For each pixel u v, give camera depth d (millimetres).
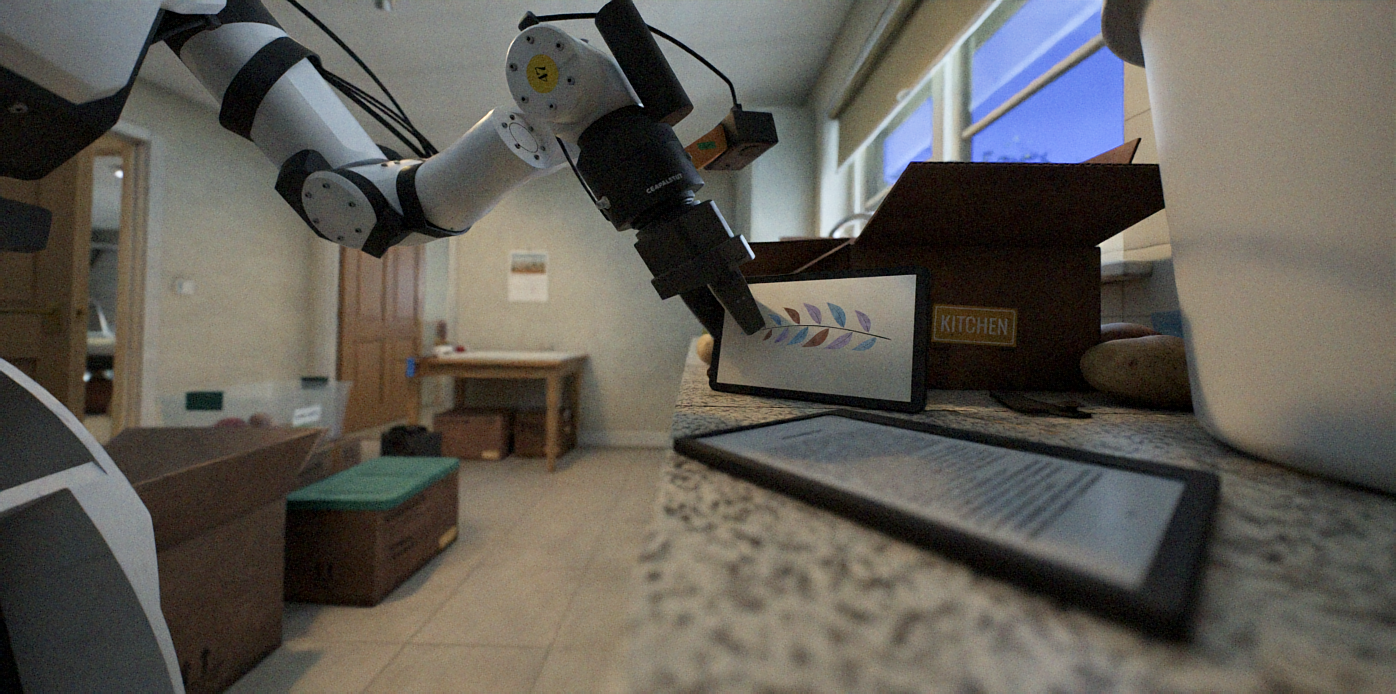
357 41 2024
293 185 407
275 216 3113
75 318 1458
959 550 105
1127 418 296
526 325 3346
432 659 1166
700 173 3341
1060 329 431
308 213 412
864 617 86
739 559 107
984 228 404
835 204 2120
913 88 1337
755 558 108
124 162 2481
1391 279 147
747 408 313
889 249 436
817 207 2196
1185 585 87
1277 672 74
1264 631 84
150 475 1231
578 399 3203
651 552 110
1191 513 123
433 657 1173
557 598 1435
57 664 241
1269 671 74
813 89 2311
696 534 120
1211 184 200
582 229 3350
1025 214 381
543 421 2955
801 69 2192
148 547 271
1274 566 108
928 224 400
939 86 1358
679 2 1754
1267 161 176
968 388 432
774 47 2024
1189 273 220
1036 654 77
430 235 445
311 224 426
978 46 1982
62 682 242
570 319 3341
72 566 244
